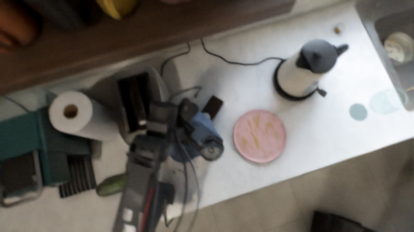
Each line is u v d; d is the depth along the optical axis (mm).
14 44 432
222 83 960
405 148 1807
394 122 926
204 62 979
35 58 456
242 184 879
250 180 882
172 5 479
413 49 1109
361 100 944
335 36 1002
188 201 867
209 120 809
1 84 445
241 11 476
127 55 478
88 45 461
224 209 1719
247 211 1716
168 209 861
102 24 470
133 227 453
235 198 1735
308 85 820
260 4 479
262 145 899
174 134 540
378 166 1780
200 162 896
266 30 1008
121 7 447
